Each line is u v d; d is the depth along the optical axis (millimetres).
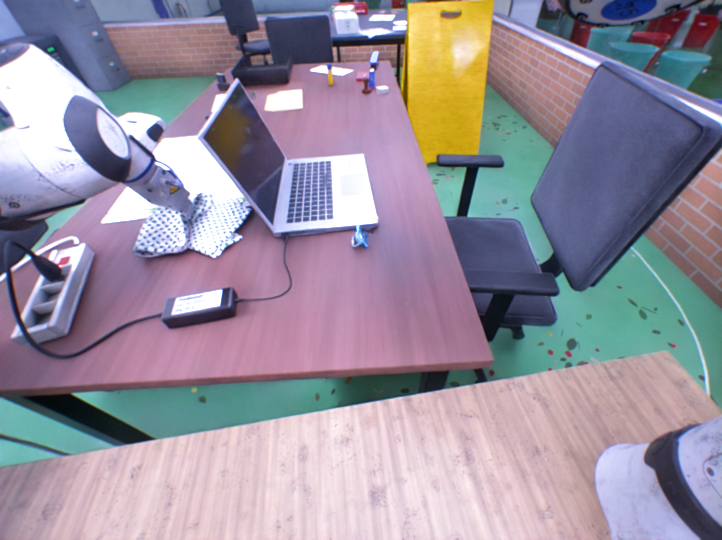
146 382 449
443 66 2013
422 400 500
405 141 986
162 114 3316
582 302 1430
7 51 338
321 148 967
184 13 6838
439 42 1949
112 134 385
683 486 303
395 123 1091
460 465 436
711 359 1219
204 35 3999
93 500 419
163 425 1103
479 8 1883
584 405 488
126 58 4133
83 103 367
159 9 5739
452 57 1993
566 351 1257
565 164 856
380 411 490
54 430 1101
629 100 655
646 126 602
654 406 484
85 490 427
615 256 686
